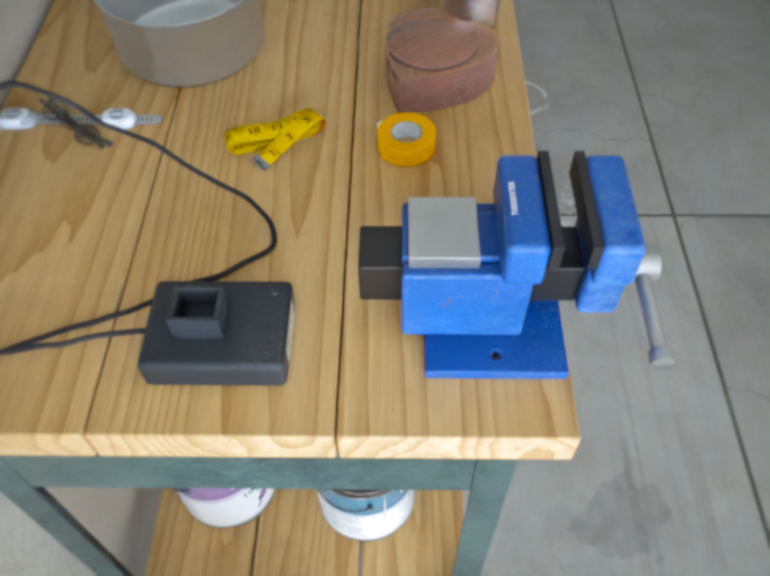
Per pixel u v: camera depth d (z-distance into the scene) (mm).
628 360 1673
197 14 932
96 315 661
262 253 695
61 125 814
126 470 747
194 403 608
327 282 681
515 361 615
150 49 803
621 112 2179
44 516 860
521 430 591
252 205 720
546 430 590
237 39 828
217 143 794
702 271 1823
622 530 1444
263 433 591
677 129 2133
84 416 602
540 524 1452
